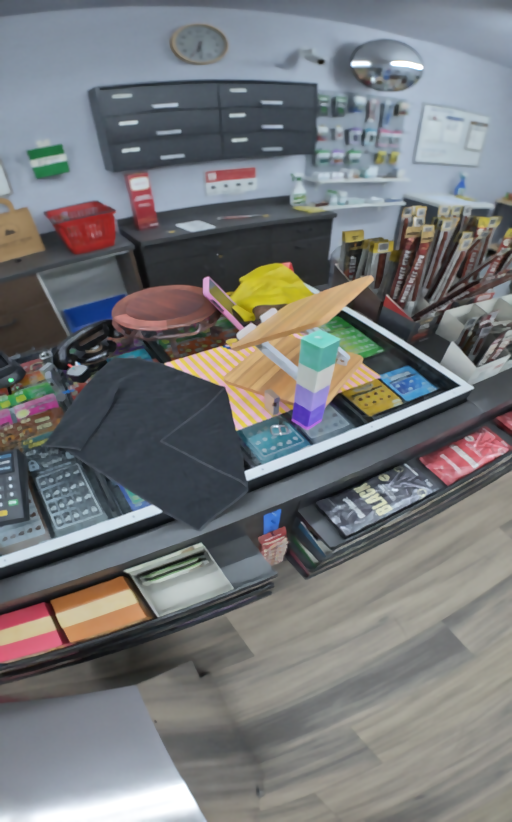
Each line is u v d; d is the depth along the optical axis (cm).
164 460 70.0
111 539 63.5
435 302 85.7
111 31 96.5
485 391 87.8
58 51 97.8
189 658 119.6
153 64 121.3
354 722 99.3
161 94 128.0
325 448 71.0
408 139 214.7
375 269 95.8
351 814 70.4
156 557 68.4
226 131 158.6
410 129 206.8
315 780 82.7
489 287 94.4
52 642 57.6
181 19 100.0
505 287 129.2
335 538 76.6
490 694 100.9
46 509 67.3
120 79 123.7
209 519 65.7
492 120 214.3
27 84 108.1
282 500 68.9
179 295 91.6
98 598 64.4
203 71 133.2
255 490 70.6
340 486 80.5
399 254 84.7
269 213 209.1
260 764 88.6
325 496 82.0
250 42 122.5
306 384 63.6
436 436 79.2
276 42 125.5
